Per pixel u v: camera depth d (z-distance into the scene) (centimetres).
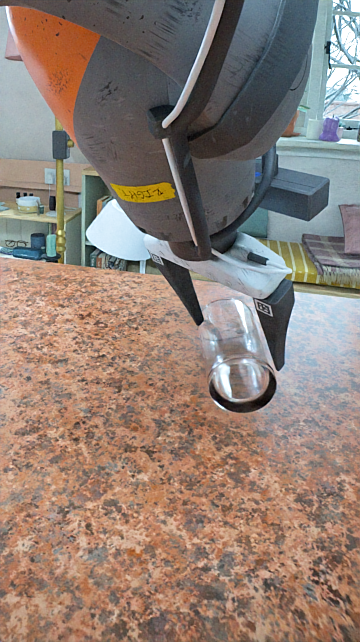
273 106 19.5
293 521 31.0
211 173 27.0
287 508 32.2
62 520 31.6
